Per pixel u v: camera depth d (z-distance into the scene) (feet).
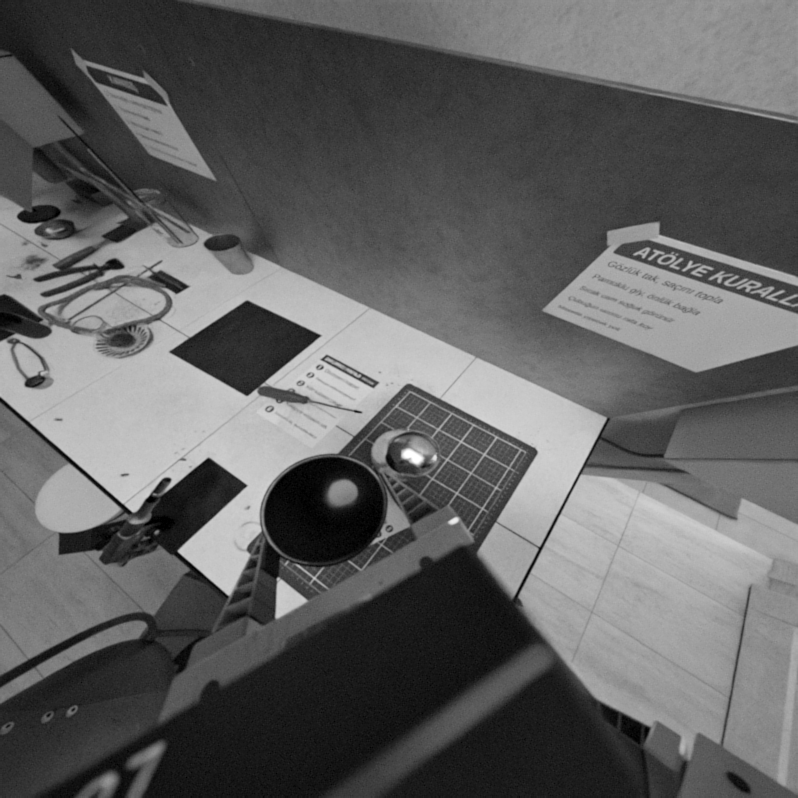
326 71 0.852
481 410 1.742
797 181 0.569
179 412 1.692
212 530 1.389
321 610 0.342
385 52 0.737
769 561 3.423
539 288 1.141
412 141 0.898
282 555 0.532
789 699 2.551
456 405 1.755
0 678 0.467
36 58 1.584
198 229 2.576
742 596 3.245
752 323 0.837
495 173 0.852
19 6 1.296
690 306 0.887
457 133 0.812
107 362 1.854
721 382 1.077
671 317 0.951
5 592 3.117
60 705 0.721
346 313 2.111
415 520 0.505
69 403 1.705
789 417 0.944
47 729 0.675
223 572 1.306
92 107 1.724
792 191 0.584
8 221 2.574
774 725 2.507
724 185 0.627
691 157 0.616
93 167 2.626
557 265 1.010
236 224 2.090
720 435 1.102
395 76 0.771
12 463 3.796
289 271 2.325
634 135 0.632
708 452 1.091
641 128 0.617
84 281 2.174
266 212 1.726
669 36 0.528
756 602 3.144
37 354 1.842
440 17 0.661
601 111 0.627
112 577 3.204
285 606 1.250
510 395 1.798
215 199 1.923
